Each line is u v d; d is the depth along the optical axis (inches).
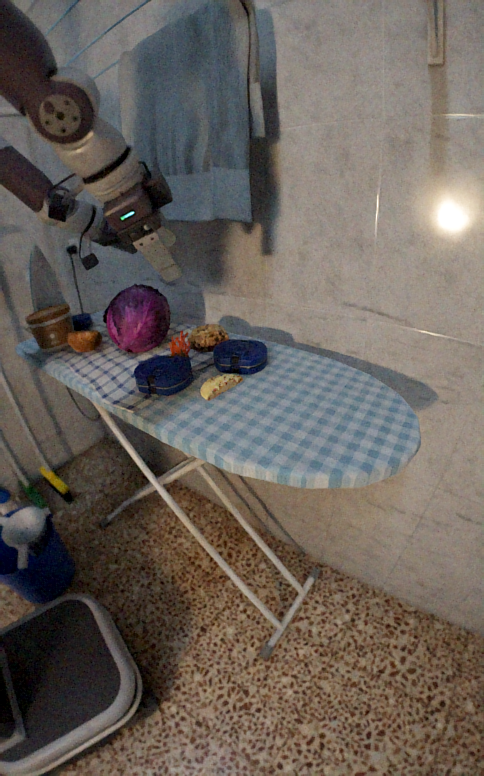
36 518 41.86
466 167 15.34
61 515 53.45
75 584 42.02
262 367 24.34
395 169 17.98
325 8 14.33
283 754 23.84
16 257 46.08
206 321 35.83
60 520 52.46
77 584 42.05
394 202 19.14
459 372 21.67
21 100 7.42
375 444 16.59
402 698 27.07
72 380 25.21
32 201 17.91
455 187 16.33
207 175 21.70
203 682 31.01
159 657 33.59
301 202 23.12
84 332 27.29
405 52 13.63
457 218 17.18
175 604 39.90
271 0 15.57
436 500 27.74
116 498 57.09
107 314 27.02
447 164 15.92
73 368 26.93
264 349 24.72
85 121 8.74
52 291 38.55
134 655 31.04
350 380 22.53
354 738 24.36
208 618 38.11
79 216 20.30
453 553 28.95
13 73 6.57
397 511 31.38
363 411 19.23
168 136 21.41
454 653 30.09
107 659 26.04
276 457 16.34
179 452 54.51
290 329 29.59
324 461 15.84
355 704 27.46
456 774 19.01
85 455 67.80
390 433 17.26
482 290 18.22
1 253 43.82
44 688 22.85
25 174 16.56
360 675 30.19
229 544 48.20
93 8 22.75
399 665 30.37
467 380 21.51
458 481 25.43
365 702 27.47
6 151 15.18
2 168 15.52
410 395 25.11
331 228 22.78
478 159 14.68
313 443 17.07
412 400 25.18
